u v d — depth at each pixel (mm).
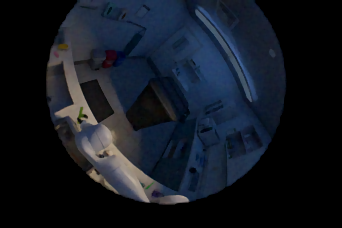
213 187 585
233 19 609
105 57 1396
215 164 1034
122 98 1733
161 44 2812
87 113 486
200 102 2817
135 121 1415
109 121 1253
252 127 1000
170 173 948
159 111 1011
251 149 748
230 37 983
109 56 1487
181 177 787
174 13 1756
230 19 647
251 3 237
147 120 1201
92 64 1298
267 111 693
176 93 1247
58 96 407
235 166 599
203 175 938
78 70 1134
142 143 1488
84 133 119
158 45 2866
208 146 1587
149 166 1237
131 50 2182
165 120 987
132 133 1468
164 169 1090
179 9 1677
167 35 2641
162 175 960
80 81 1108
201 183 784
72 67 501
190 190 598
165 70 3049
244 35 621
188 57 2567
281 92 327
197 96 2808
